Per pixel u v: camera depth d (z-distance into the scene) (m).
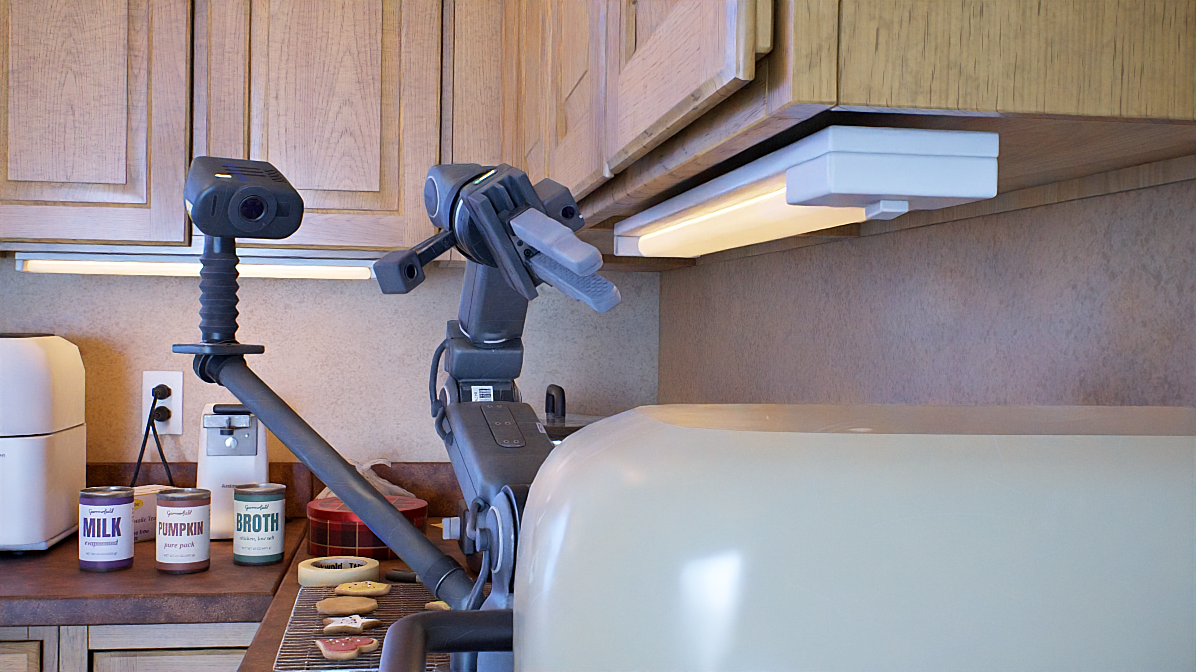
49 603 1.623
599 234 1.530
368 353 2.300
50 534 1.883
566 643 0.256
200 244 1.957
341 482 1.007
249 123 1.950
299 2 1.951
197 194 1.014
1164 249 0.772
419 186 1.983
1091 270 0.855
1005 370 0.978
